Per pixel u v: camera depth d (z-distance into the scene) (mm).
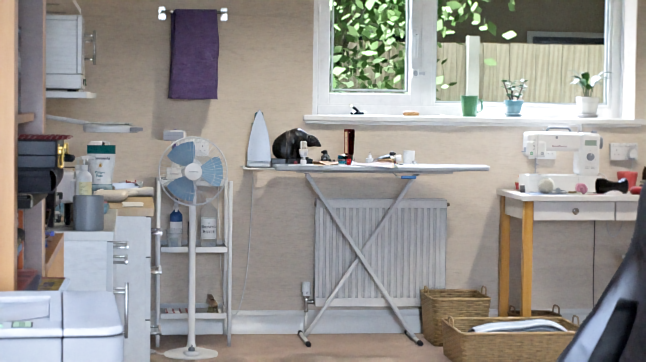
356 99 7664
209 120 7347
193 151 6641
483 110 7751
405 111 7488
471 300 7101
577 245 7632
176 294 7374
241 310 7417
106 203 5082
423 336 7417
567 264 7630
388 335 7434
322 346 7071
